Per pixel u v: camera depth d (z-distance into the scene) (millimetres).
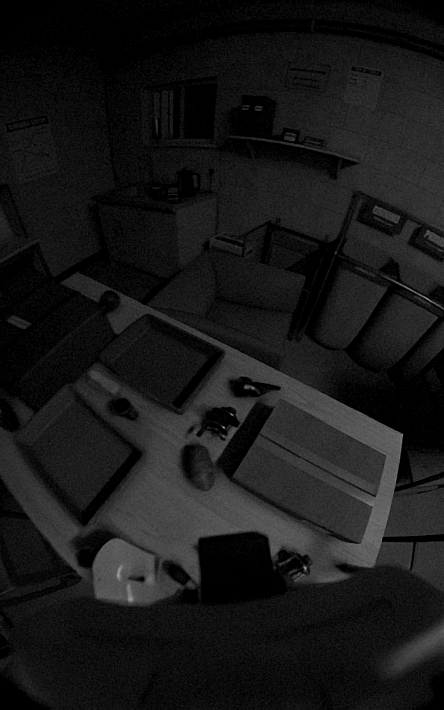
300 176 1411
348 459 459
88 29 571
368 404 1628
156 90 1289
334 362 1864
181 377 631
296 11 496
